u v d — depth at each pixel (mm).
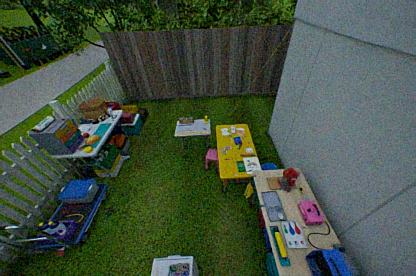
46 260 2113
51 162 2506
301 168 2326
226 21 4765
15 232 2071
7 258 2002
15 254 2132
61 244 1932
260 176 2028
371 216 1343
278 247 1475
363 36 1313
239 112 4394
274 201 1787
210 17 4519
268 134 3673
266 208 1734
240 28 3839
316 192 2016
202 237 2212
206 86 4735
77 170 2729
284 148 2845
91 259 2094
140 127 3959
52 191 2521
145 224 2373
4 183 1985
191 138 3679
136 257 2085
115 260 2077
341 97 1562
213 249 2127
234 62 4345
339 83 1579
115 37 3845
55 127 2227
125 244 2197
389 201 1206
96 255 2124
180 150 3417
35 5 4185
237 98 4887
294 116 2445
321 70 1816
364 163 1367
